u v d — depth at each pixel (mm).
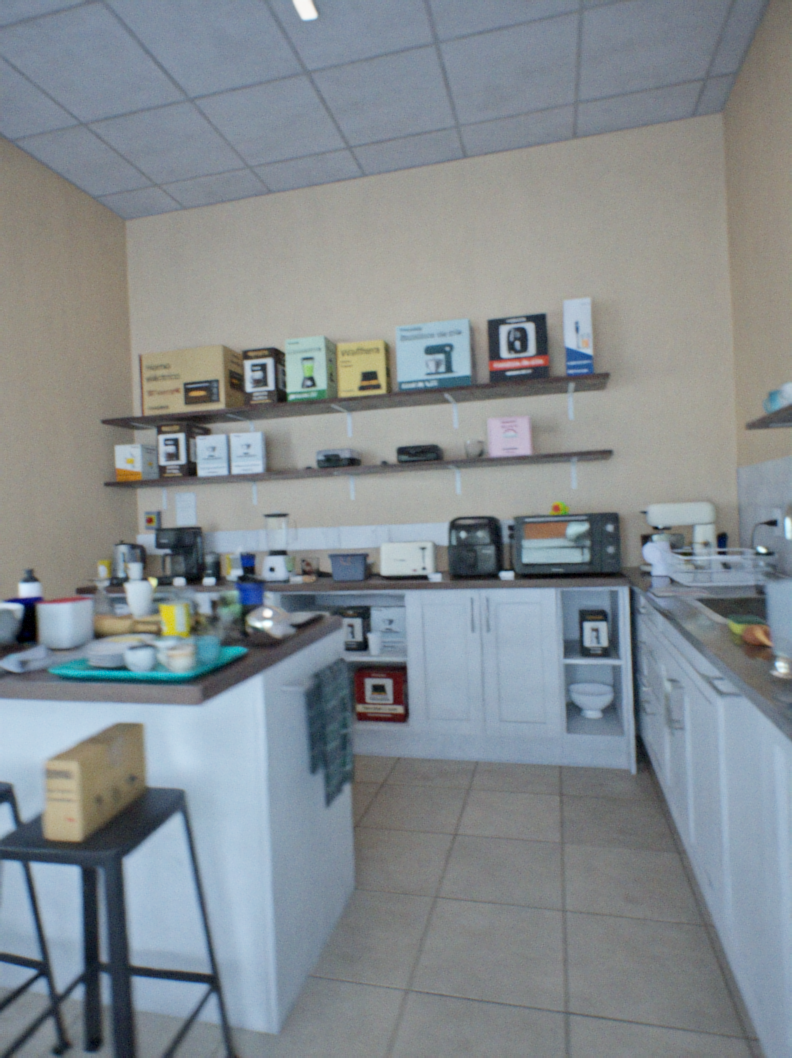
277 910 1510
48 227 3440
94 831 1191
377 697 3233
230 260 3902
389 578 3250
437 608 3069
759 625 1422
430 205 3593
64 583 3447
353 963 1714
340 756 1764
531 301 3463
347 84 2898
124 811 1270
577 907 1914
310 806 1732
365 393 3353
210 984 1364
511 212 3483
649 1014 1497
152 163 3457
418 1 2446
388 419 3669
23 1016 1574
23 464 3212
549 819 2469
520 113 3158
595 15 2554
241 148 3356
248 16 2484
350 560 3227
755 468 2917
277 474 3476
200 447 3597
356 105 3047
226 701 1505
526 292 3469
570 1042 1428
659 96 3076
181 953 1543
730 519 3234
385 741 3201
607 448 3376
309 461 3792
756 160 2750
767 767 1125
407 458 3353
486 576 3159
